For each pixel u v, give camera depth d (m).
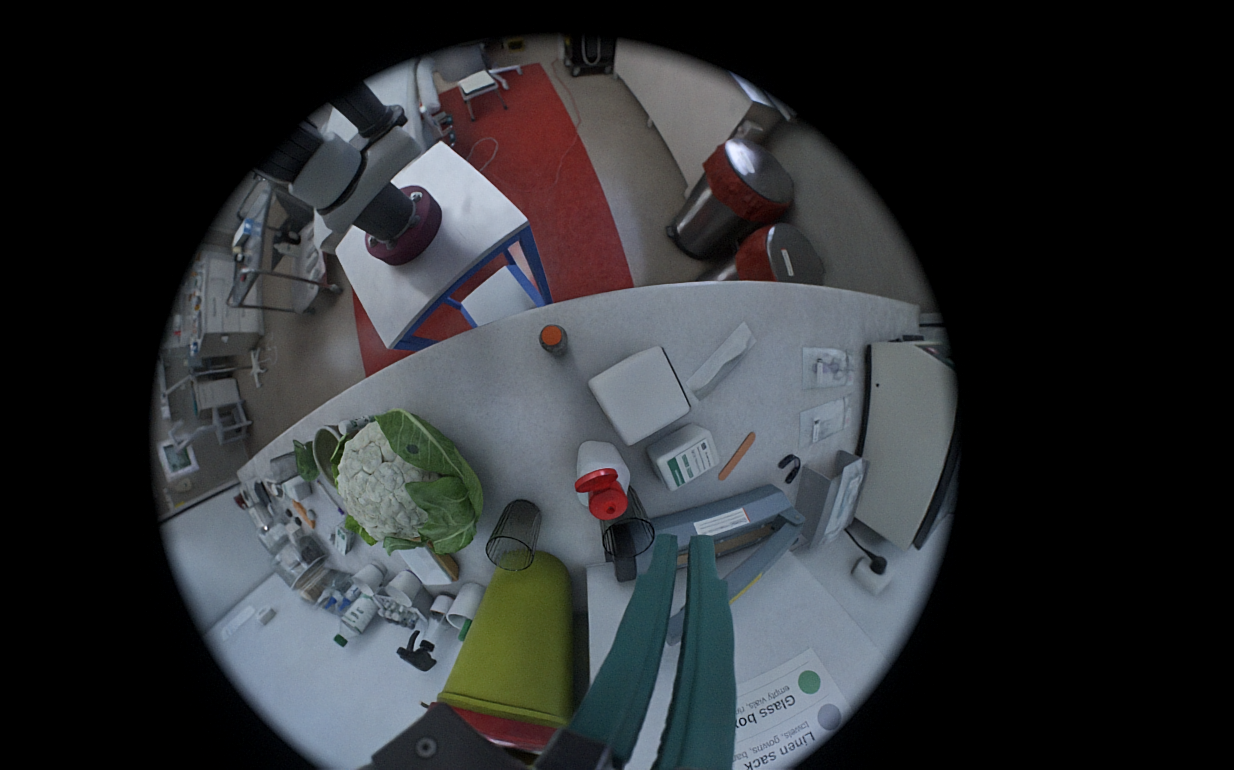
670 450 0.265
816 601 0.150
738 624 0.190
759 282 0.224
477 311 0.891
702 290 0.243
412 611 0.430
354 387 0.328
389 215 0.215
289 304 1.192
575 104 0.617
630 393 0.217
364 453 0.196
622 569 0.299
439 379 0.312
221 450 1.387
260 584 0.491
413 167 0.245
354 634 0.378
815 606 0.146
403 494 0.209
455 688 0.149
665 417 0.220
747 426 0.290
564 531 0.369
